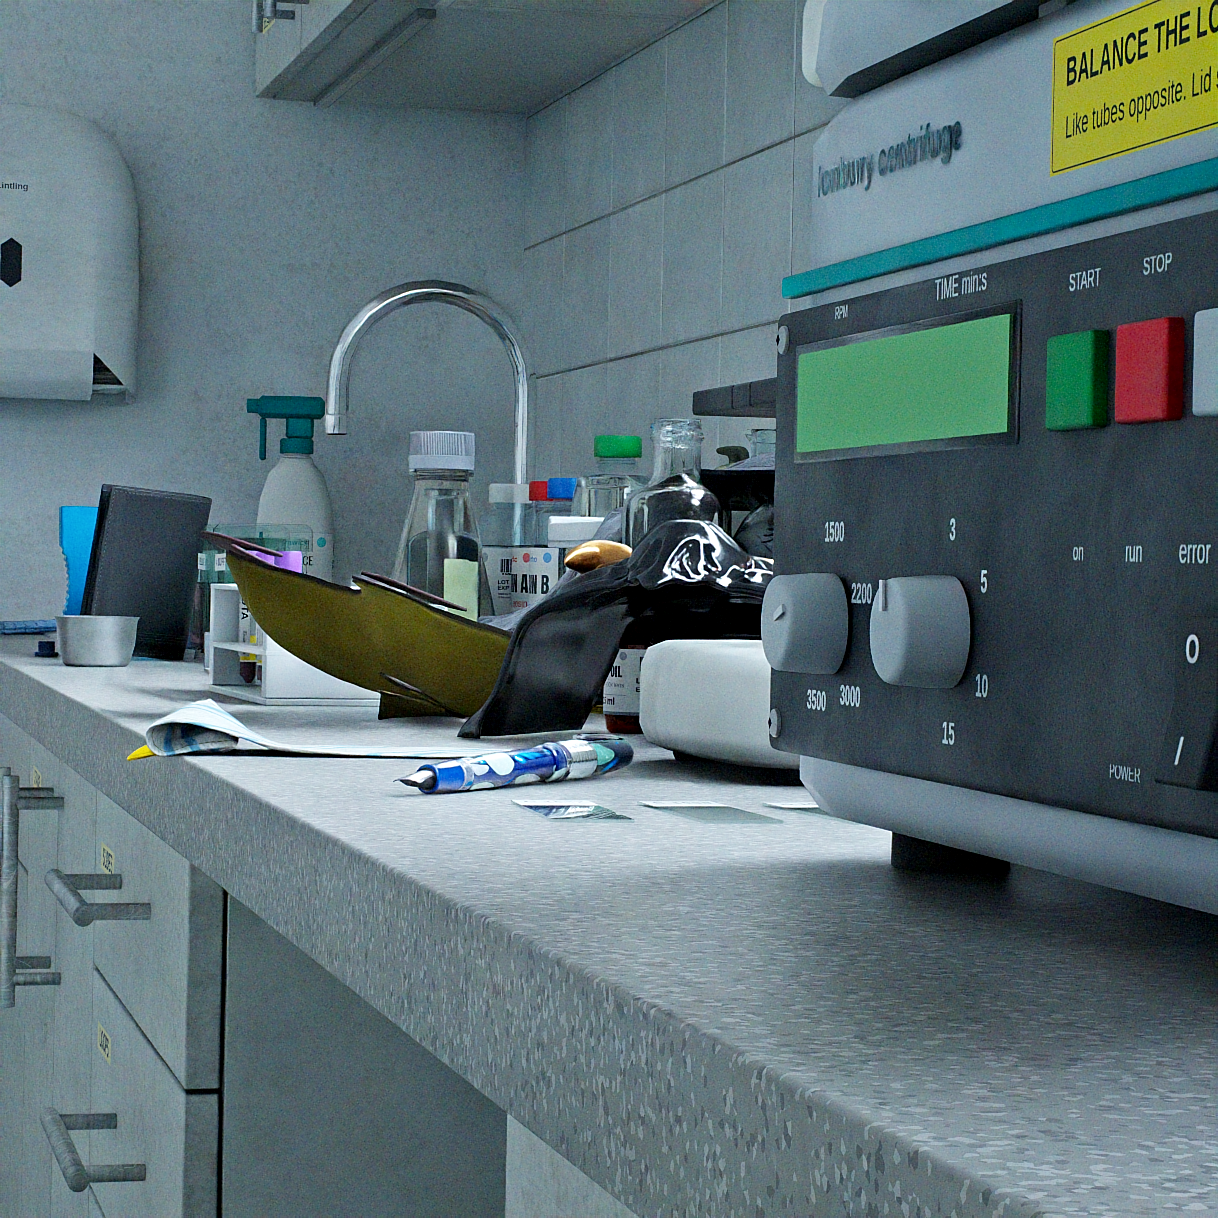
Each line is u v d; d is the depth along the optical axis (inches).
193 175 136.45
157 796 52.68
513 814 39.25
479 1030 27.78
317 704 67.68
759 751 45.54
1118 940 26.93
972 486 28.04
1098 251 25.41
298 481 132.81
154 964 66.66
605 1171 23.42
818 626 31.08
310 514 132.77
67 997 87.38
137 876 70.25
